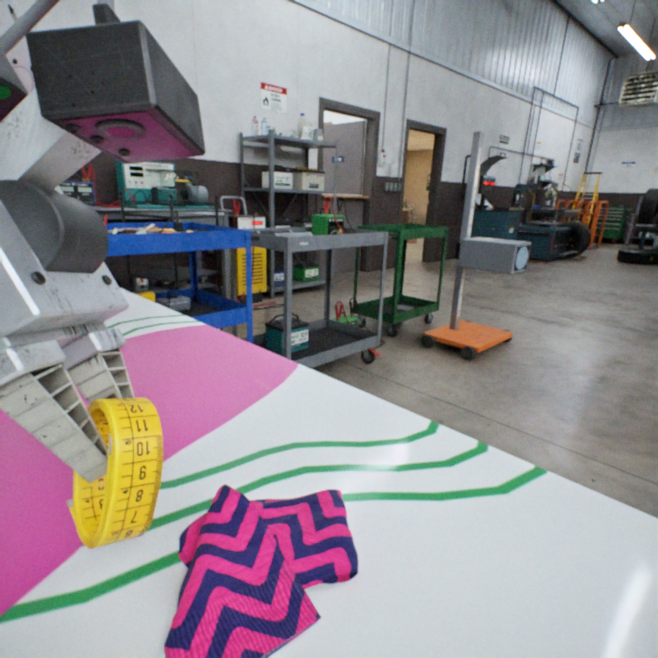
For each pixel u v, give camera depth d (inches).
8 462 12.38
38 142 7.71
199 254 169.26
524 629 8.14
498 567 9.44
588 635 8.11
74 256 8.08
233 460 12.73
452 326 132.58
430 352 123.88
